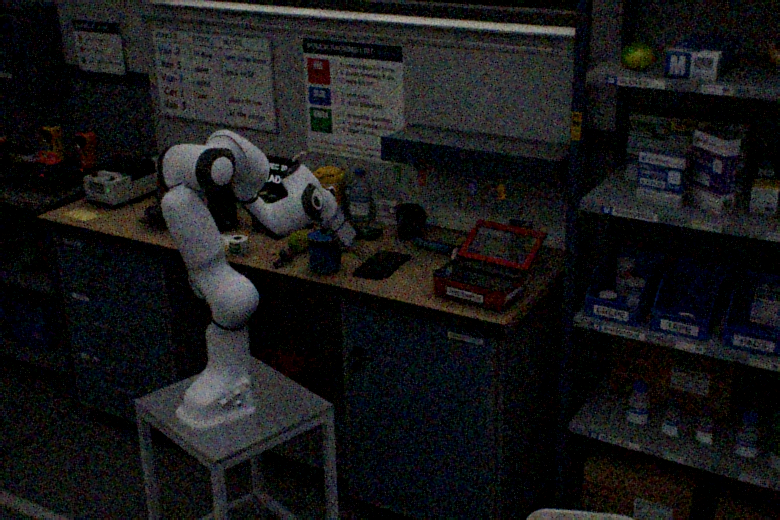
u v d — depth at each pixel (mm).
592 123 3029
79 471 3594
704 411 2760
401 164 3117
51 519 3344
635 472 2928
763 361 2548
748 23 2710
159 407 2688
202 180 2374
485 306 2744
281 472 3553
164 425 2618
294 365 3733
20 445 3760
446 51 3160
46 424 3891
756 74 2460
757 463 2718
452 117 3227
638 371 2992
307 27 3448
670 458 2779
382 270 2997
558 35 2972
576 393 3377
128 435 3802
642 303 2736
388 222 3369
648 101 2918
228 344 2577
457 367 2844
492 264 3041
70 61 4101
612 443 2860
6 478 3568
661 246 3048
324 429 2698
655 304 2688
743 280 2753
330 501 2774
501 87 3103
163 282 3364
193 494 3448
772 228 2443
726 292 2756
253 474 3083
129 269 3430
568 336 2815
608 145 3026
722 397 2873
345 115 3436
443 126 3255
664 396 2973
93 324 3566
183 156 2407
